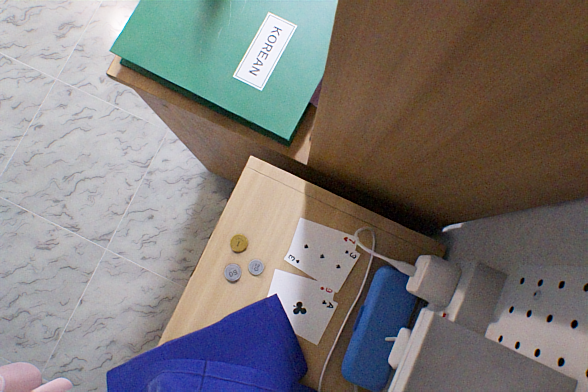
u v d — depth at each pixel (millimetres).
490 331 397
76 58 1468
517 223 440
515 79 232
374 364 525
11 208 1388
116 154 1419
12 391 1047
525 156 311
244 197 595
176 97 678
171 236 1380
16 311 1339
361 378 523
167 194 1401
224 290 576
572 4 171
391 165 474
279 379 540
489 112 277
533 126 268
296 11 657
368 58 282
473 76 247
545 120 256
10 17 1488
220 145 861
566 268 295
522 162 322
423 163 422
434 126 333
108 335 1331
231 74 640
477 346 243
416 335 241
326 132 468
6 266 1359
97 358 1321
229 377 542
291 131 628
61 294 1348
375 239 582
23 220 1382
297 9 657
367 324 533
